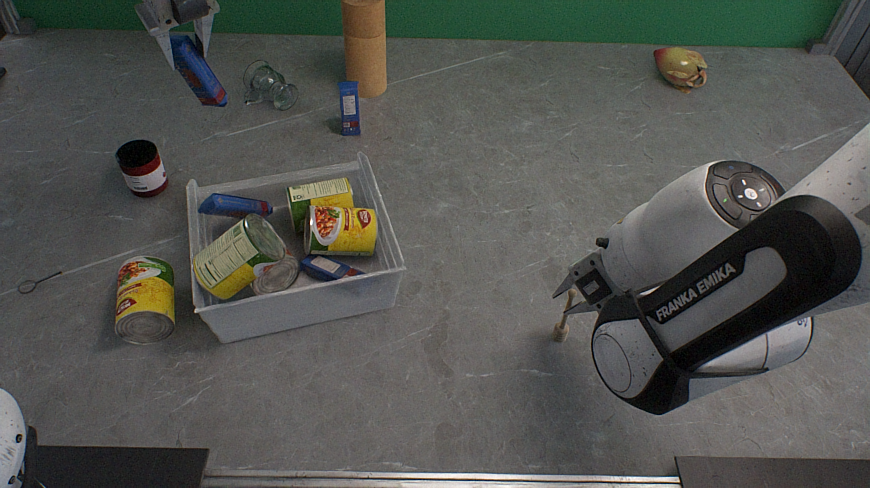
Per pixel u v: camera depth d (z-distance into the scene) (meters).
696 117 1.281
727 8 1.403
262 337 0.899
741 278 0.388
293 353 0.883
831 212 0.342
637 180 1.147
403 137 1.213
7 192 1.084
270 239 0.867
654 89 1.345
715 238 0.495
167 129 1.211
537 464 0.784
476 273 0.989
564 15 1.417
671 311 0.443
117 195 1.086
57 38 1.421
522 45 1.452
